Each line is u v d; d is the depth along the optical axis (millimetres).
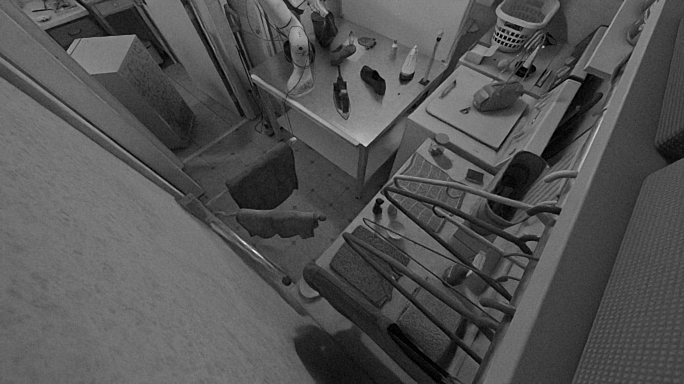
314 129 2238
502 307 195
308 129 2237
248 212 703
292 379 269
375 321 296
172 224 403
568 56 1703
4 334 88
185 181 1919
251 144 2441
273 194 883
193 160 2336
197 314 217
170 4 1766
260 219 702
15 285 106
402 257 1003
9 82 331
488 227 324
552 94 1345
